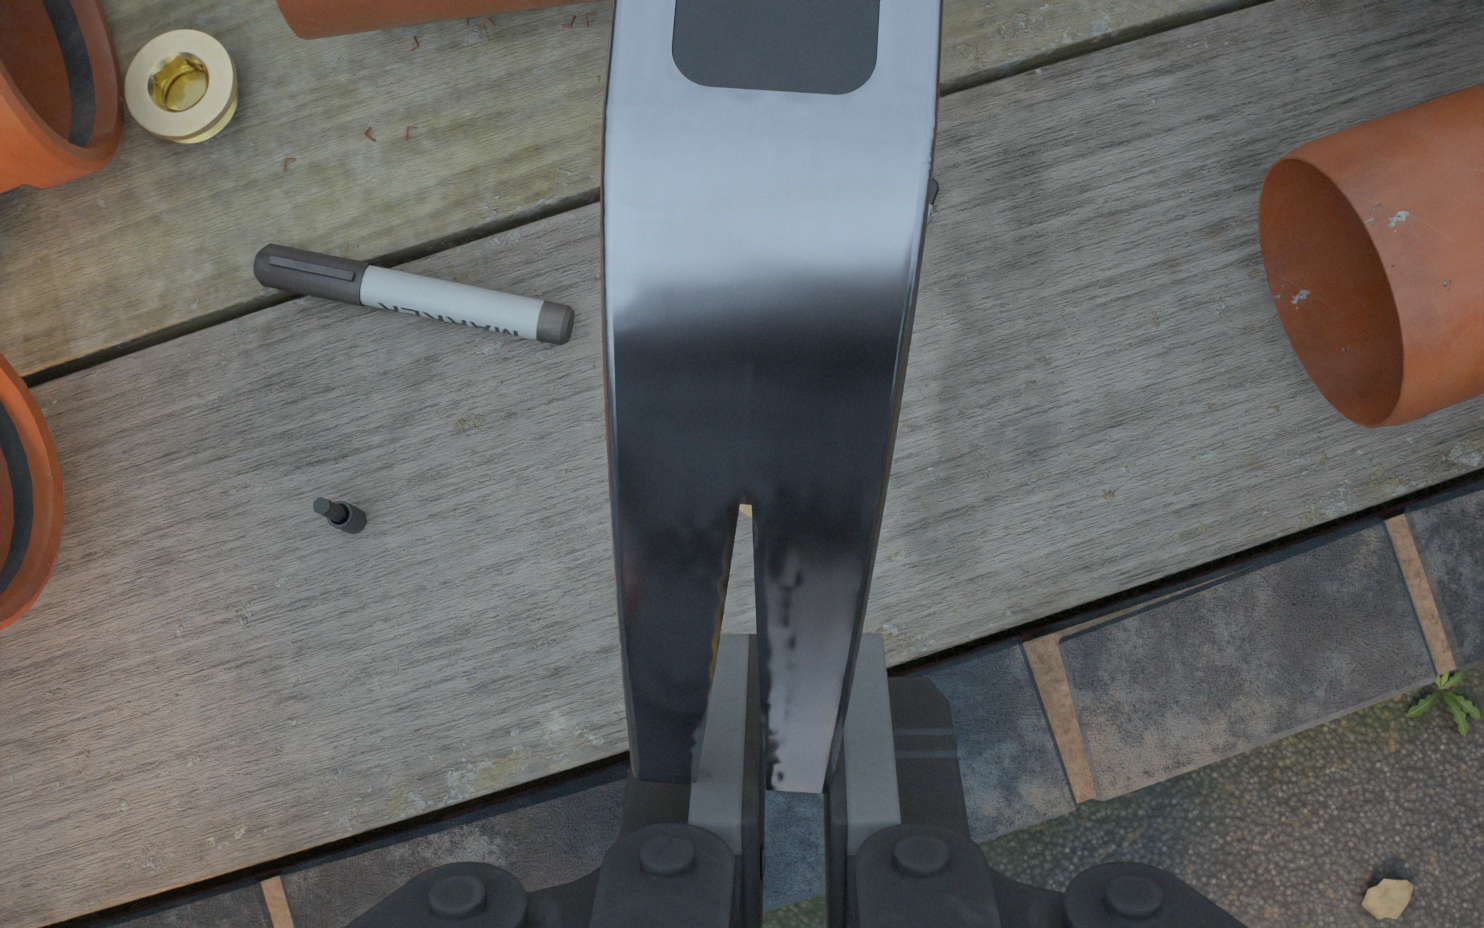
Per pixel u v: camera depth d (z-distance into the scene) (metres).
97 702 0.635
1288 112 0.661
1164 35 0.667
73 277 0.662
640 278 0.114
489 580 0.639
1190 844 1.371
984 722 0.875
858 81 0.112
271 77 0.674
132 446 0.650
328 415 0.650
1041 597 0.632
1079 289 0.651
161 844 0.625
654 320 0.115
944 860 0.139
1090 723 0.874
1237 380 0.644
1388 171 0.526
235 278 0.660
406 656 0.635
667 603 0.132
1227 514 0.636
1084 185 0.658
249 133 0.670
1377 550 0.884
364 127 0.669
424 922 0.135
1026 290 0.652
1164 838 1.372
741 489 0.123
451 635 0.636
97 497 0.648
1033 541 0.636
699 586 0.131
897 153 0.111
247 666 0.636
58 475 0.618
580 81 0.670
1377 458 0.638
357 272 0.642
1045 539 0.636
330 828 0.625
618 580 0.131
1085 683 0.877
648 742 0.148
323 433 0.649
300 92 0.672
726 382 0.118
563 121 0.667
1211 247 0.653
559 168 0.664
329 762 0.629
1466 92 0.554
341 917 0.866
